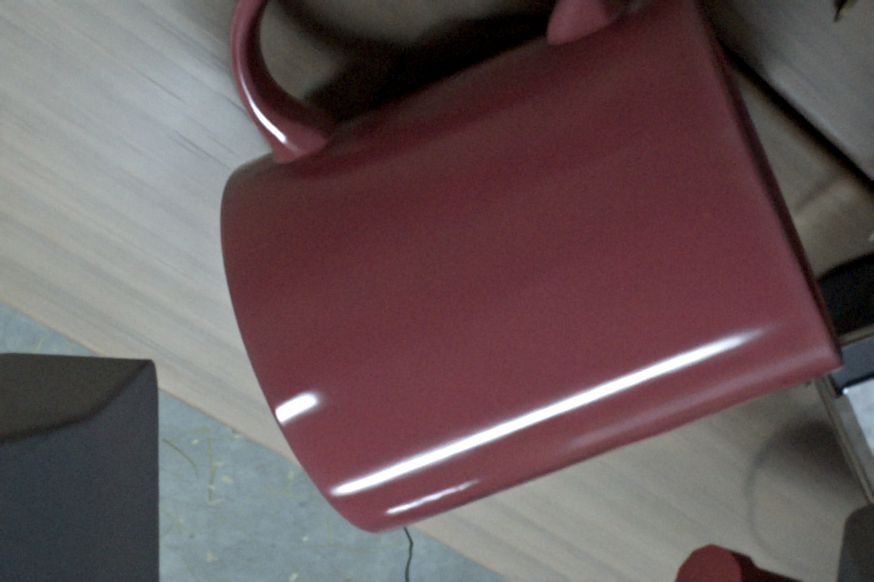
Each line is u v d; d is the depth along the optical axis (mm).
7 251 369
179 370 401
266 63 337
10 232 365
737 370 289
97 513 104
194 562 2002
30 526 96
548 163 284
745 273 276
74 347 1716
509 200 285
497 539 461
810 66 349
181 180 358
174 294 383
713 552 409
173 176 357
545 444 300
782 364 290
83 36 329
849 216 381
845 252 389
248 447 1853
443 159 293
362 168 301
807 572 485
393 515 314
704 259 276
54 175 354
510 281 284
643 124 279
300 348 295
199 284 381
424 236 290
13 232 365
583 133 283
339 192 300
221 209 314
